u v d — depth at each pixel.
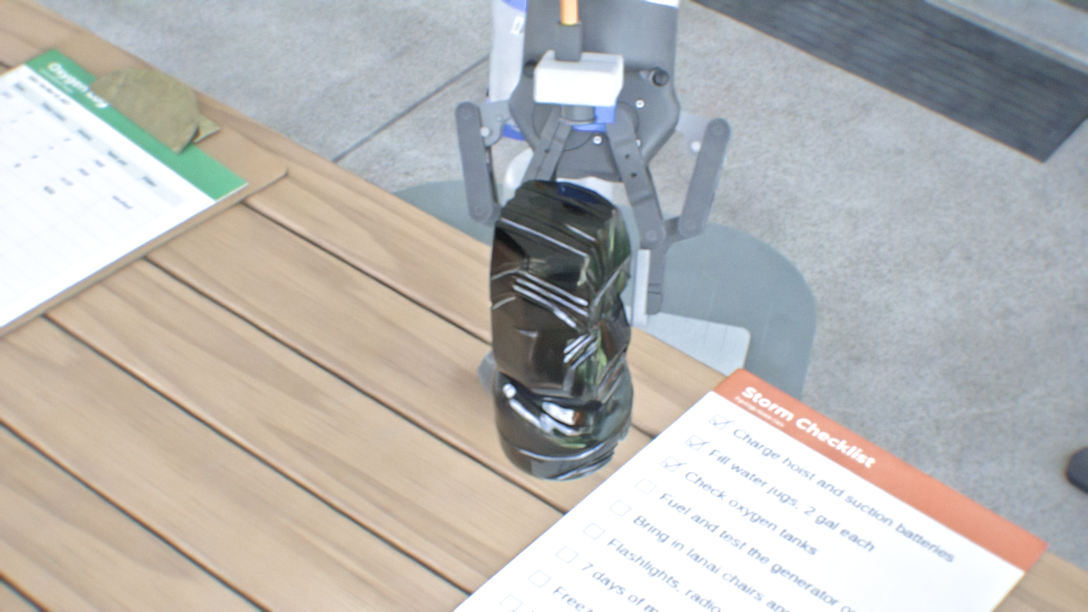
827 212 2.515
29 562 1.067
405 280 1.253
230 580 1.068
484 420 1.166
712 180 0.982
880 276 2.428
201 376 1.182
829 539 1.106
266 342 1.206
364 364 1.196
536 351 0.948
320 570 1.075
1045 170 2.604
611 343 0.974
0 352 1.188
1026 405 2.271
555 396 0.970
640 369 1.203
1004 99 2.709
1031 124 2.672
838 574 1.087
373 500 1.115
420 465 1.137
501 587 1.070
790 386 1.840
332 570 1.075
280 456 1.137
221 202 1.298
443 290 1.248
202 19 2.774
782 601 1.072
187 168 1.321
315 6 2.808
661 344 1.220
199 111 1.370
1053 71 2.760
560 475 1.002
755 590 1.077
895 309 2.384
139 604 1.050
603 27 0.962
